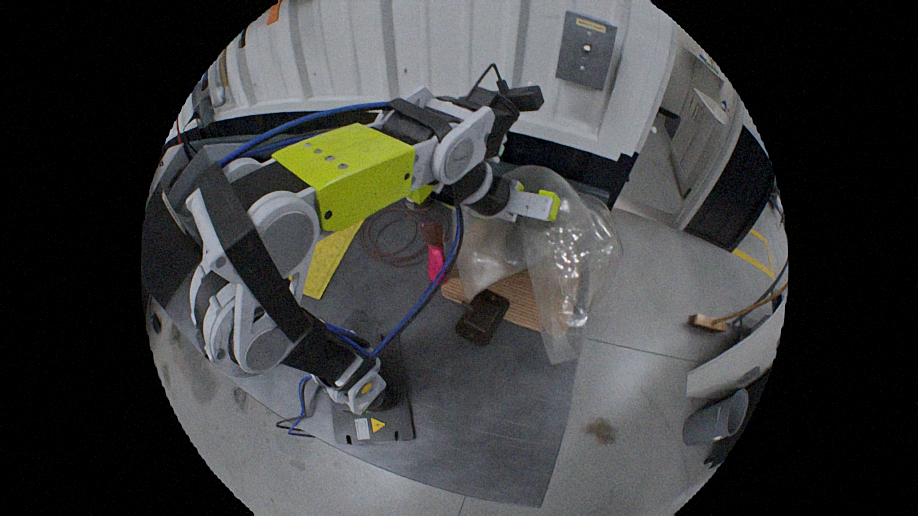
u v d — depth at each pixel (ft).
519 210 1.191
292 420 1.361
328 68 1.621
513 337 1.668
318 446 3.676
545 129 1.618
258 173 0.502
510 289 1.806
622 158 1.581
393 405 1.431
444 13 1.195
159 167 1.735
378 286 1.816
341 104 1.817
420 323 1.703
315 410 1.409
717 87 5.096
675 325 4.761
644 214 6.141
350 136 0.641
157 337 4.072
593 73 1.113
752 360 2.396
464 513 3.265
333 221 0.559
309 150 0.569
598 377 4.342
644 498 3.100
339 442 1.304
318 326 0.693
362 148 0.604
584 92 1.391
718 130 4.541
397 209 2.114
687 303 4.995
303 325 0.592
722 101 4.813
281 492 3.096
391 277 1.850
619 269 5.382
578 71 1.134
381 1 1.113
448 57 1.444
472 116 0.738
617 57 1.130
